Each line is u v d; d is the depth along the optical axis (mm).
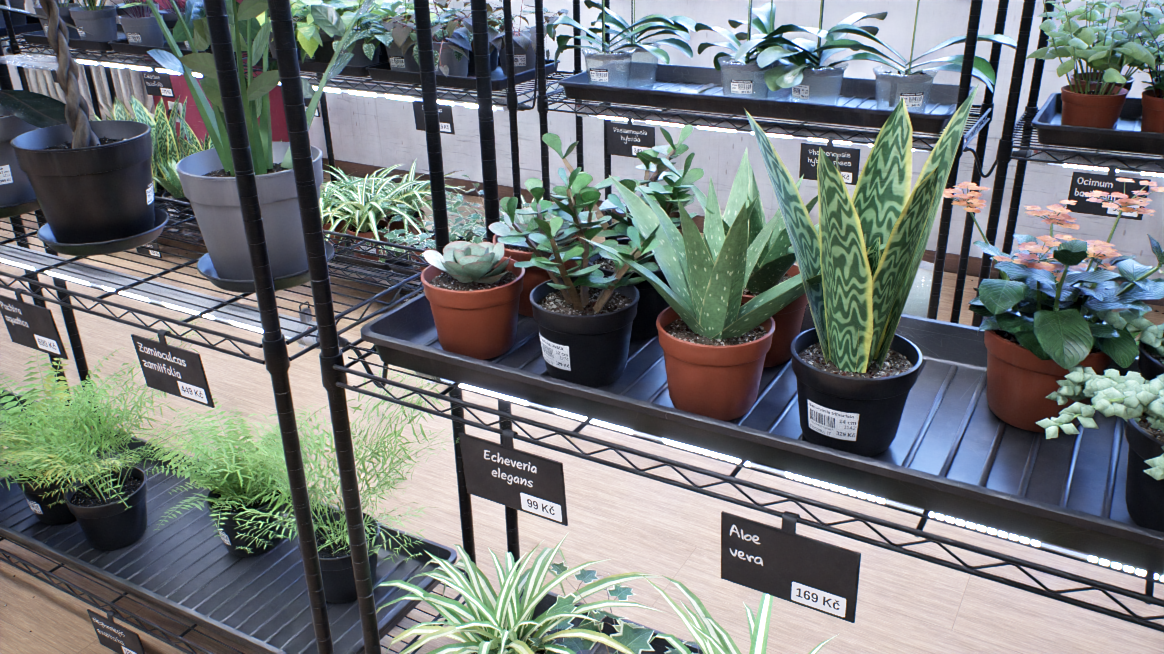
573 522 1887
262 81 1141
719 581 1722
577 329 919
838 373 821
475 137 3737
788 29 1970
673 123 2099
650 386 966
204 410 2323
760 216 978
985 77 1907
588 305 961
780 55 1895
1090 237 2776
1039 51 1745
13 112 1450
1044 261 805
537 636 1240
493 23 2475
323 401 2349
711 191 888
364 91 2587
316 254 985
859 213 817
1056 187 2772
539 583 1260
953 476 813
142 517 1640
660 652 1367
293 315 2820
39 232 1382
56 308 2904
